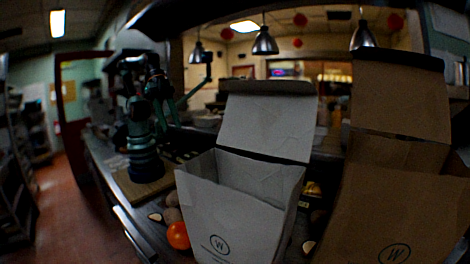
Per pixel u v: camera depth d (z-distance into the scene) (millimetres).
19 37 1080
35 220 922
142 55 468
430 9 209
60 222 1102
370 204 153
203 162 305
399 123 227
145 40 1420
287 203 274
